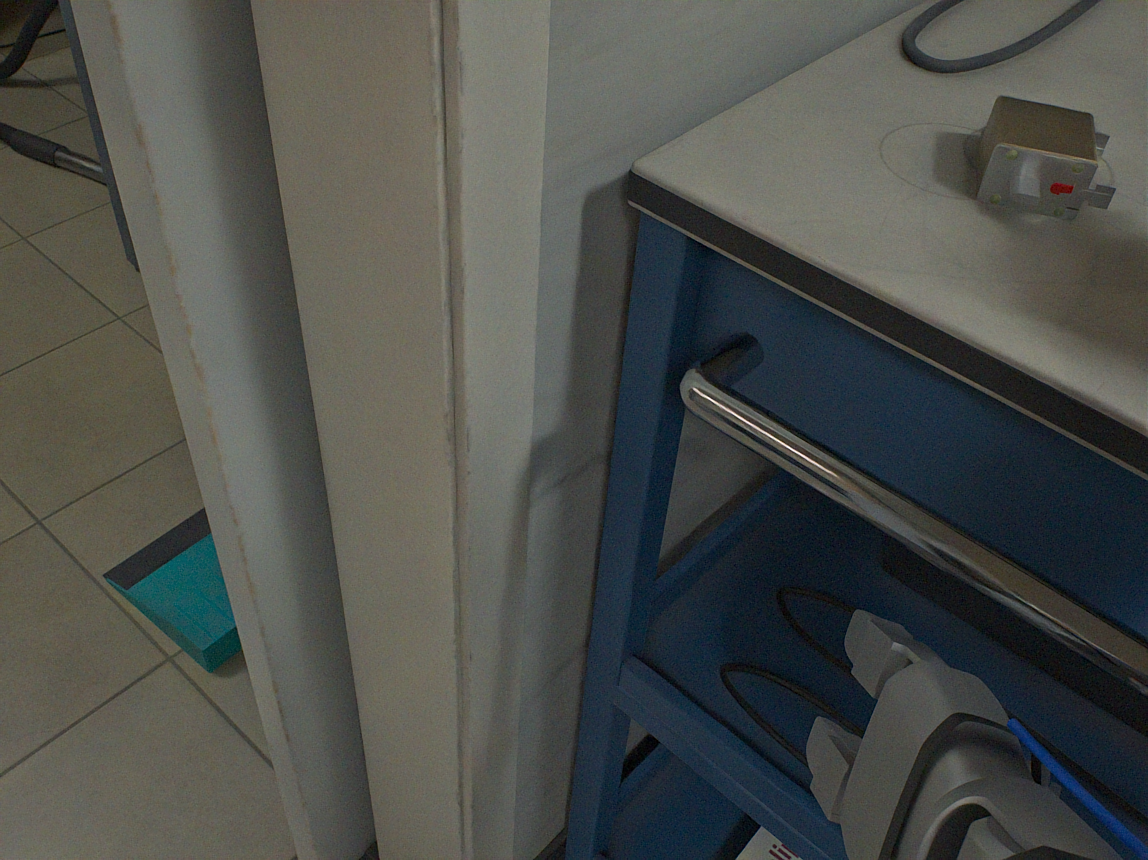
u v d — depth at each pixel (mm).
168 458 1531
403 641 756
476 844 894
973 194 508
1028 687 817
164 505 1470
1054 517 482
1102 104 580
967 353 439
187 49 509
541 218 529
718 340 570
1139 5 682
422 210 477
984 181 496
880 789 418
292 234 570
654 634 831
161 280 585
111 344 1694
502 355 545
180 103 521
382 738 897
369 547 714
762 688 803
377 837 1063
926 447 511
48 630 1321
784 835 737
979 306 447
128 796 1179
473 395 544
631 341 587
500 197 479
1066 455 462
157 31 493
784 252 477
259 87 550
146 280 600
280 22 480
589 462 710
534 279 531
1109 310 450
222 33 518
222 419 651
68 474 1500
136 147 522
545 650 821
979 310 445
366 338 572
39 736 1222
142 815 1165
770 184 506
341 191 516
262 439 687
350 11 442
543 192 519
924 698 414
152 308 616
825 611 855
